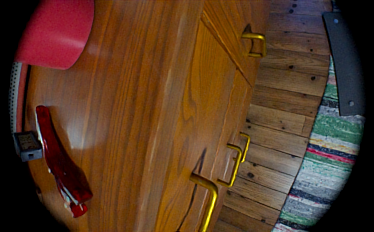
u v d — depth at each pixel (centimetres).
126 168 9.1
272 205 67.2
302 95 64.6
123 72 9.5
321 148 59.5
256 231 69.2
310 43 63.5
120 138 9.4
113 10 10.5
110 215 9.7
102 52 10.7
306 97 63.9
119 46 9.9
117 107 9.6
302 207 60.6
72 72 12.7
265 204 68.7
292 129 65.9
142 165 8.5
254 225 70.0
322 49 61.1
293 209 62.3
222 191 49.7
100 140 10.3
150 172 8.5
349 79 54.4
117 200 9.4
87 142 11.1
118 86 9.7
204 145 19.9
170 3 8.1
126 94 9.3
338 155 55.9
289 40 67.7
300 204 61.2
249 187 72.7
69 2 9.7
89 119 11.1
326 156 58.3
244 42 27.1
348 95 54.5
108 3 10.9
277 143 68.4
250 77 43.6
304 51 64.7
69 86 12.8
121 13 10.0
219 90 20.2
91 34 11.6
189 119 14.1
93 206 10.7
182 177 15.9
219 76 18.9
